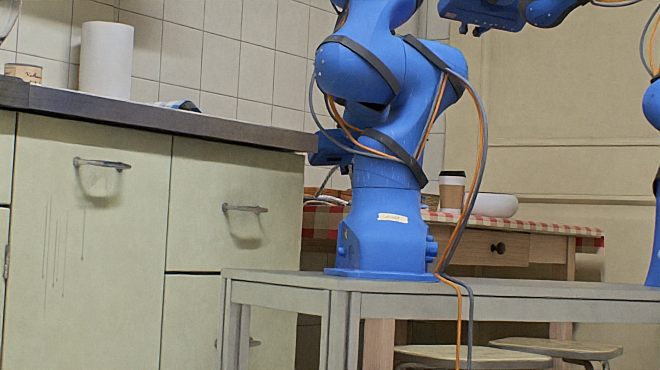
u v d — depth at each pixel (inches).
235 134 88.43
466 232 112.86
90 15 108.55
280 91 132.13
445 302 70.54
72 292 76.84
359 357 145.58
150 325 82.72
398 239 72.71
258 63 128.91
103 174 78.93
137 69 113.94
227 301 79.10
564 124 141.29
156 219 83.08
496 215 117.02
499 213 116.88
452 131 149.32
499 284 73.37
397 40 76.77
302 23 135.29
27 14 102.63
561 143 140.93
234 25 125.56
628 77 137.33
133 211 81.24
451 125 149.46
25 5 102.44
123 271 80.54
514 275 143.51
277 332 94.44
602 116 138.74
